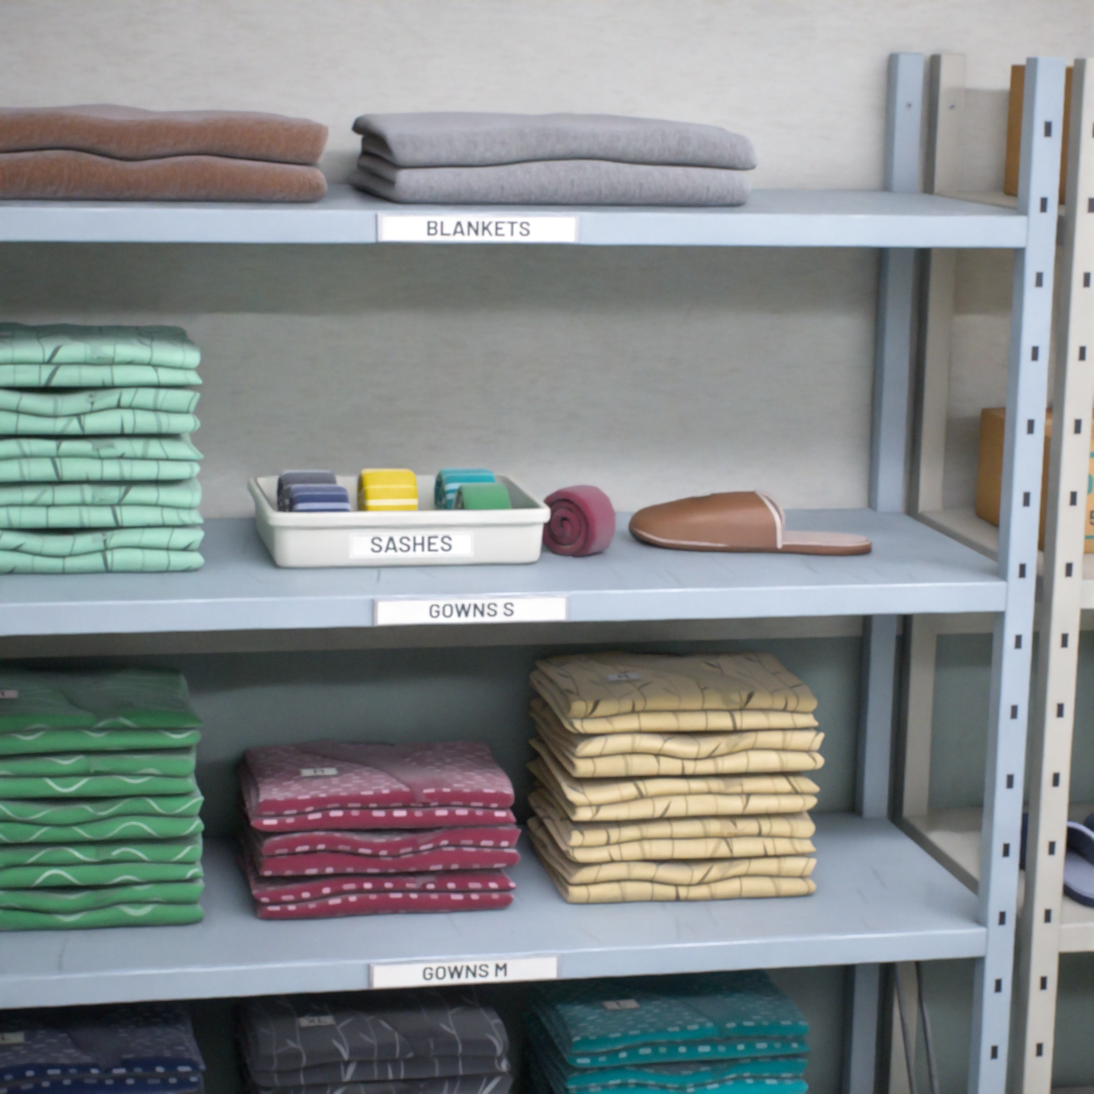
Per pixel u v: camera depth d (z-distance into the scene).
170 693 2.843
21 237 2.481
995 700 2.792
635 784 2.862
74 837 2.732
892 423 3.134
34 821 2.722
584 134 2.668
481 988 3.042
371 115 2.833
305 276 2.992
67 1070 2.781
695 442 3.126
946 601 2.746
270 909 2.800
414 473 3.062
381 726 3.112
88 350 2.648
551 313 3.060
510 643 3.125
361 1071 2.850
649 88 3.033
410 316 3.026
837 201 2.865
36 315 2.938
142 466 2.676
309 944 2.731
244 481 3.022
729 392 3.123
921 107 3.105
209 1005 3.133
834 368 3.144
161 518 2.690
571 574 2.743
